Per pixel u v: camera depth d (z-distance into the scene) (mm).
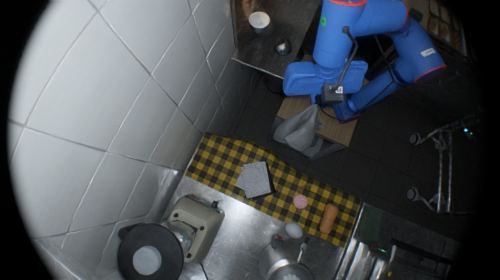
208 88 865
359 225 910
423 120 1951
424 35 610
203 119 965
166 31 466
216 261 878
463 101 1456
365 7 368
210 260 879
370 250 796
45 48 233
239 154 984
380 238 896
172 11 452
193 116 838
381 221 914
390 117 1956
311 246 892
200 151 988
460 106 1522
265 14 926
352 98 941
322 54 440
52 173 321
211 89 902
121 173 529
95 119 377
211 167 971
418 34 614
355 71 486
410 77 673
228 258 881
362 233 894
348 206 930
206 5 573
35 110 254
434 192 1787
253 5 1016
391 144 1894
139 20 375
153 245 462
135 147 545
